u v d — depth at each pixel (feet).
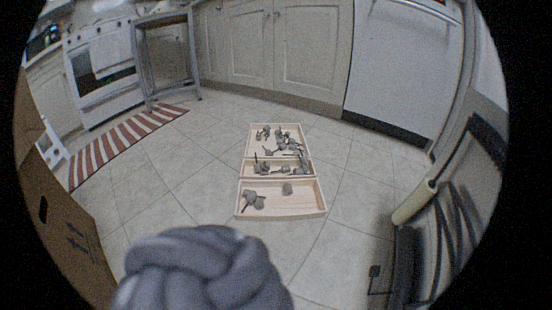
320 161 1.789
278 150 1.992
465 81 0.590
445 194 0.371
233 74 3.664
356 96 2.112
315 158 1.843
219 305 0.203
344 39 1.850
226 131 2.456
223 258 0.367
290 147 1.946
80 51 1.500
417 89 1.365
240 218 1.125
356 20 1.547
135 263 0.254
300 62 2.511
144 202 1.191
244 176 1.471
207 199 1.345
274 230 1.073
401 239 0.537
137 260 0.262
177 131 2.479
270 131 2.402
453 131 0.425
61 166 1.151
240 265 0.352
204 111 3.184
